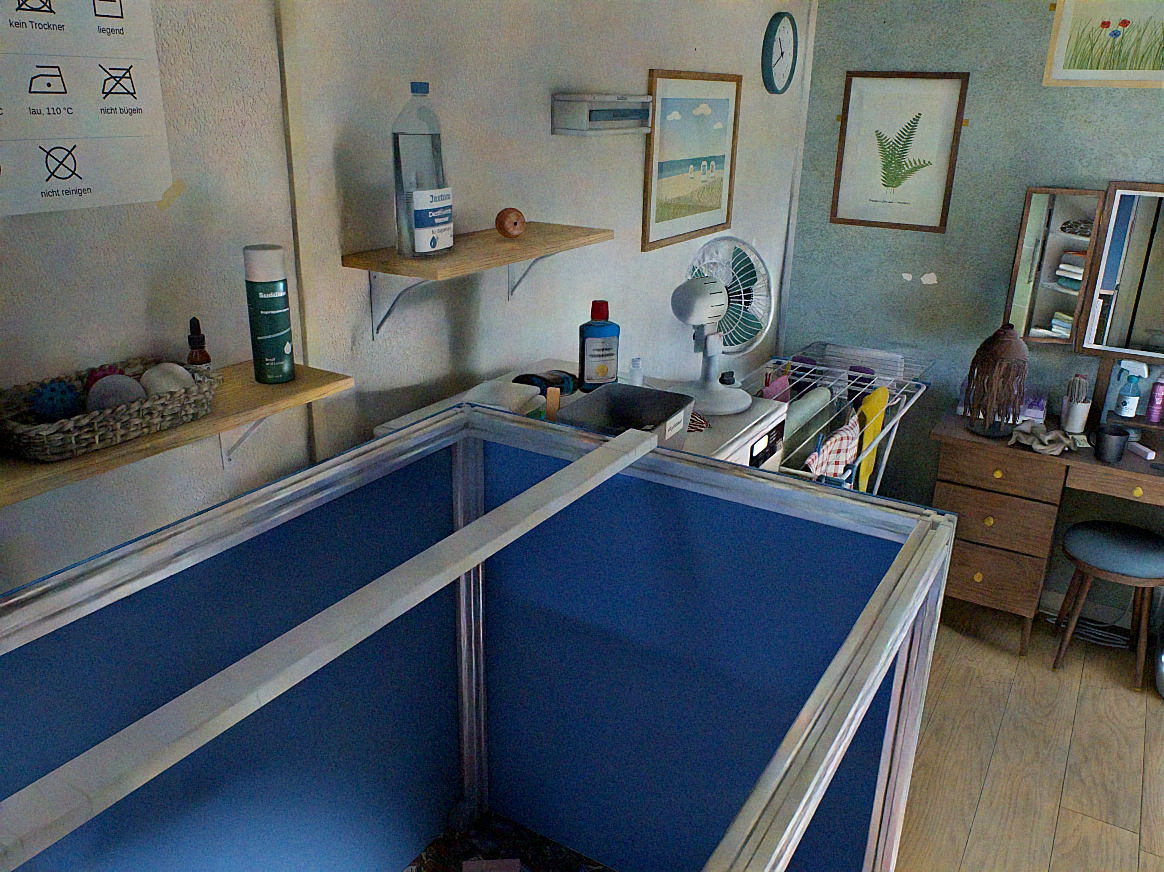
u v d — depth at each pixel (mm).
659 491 1077
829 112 3447
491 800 1387
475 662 1281
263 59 1433
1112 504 3328
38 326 1217
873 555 963
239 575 926
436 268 1553
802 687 1052
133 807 870
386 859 1243
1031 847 2406
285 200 1522
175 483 1447
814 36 3399
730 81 2886
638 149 2504
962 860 2360
